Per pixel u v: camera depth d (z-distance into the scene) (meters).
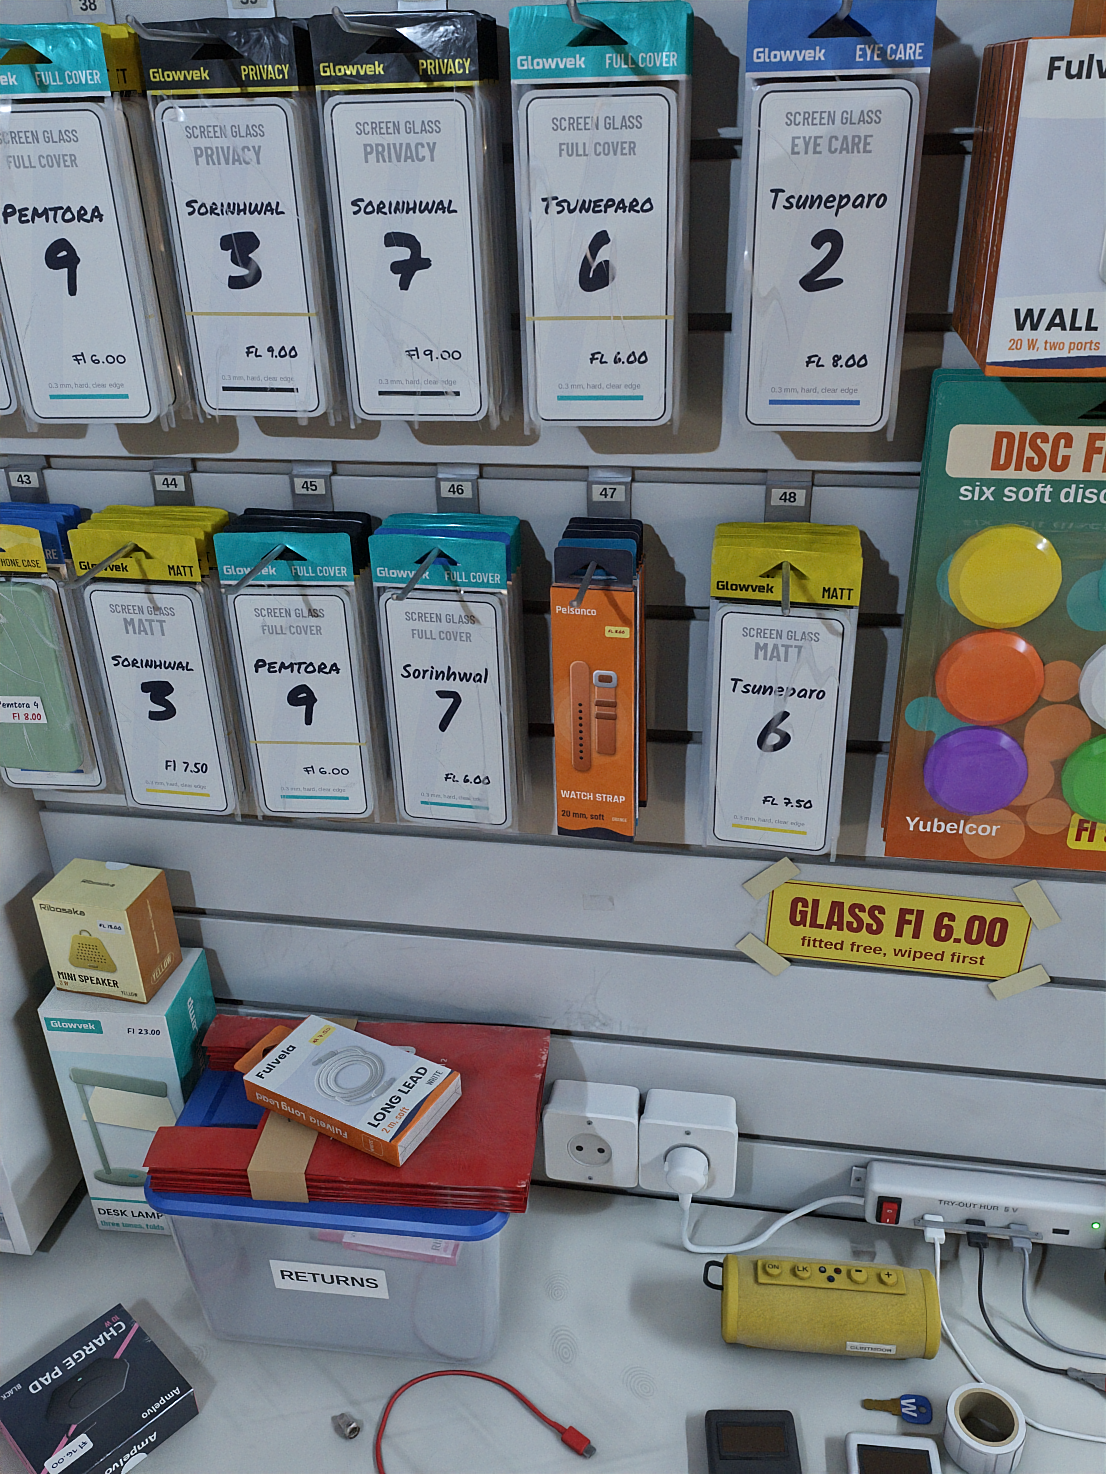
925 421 0.799
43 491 0.923
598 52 0.666
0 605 0.893
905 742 0.848
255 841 1.045
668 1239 1.119
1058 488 0.753
